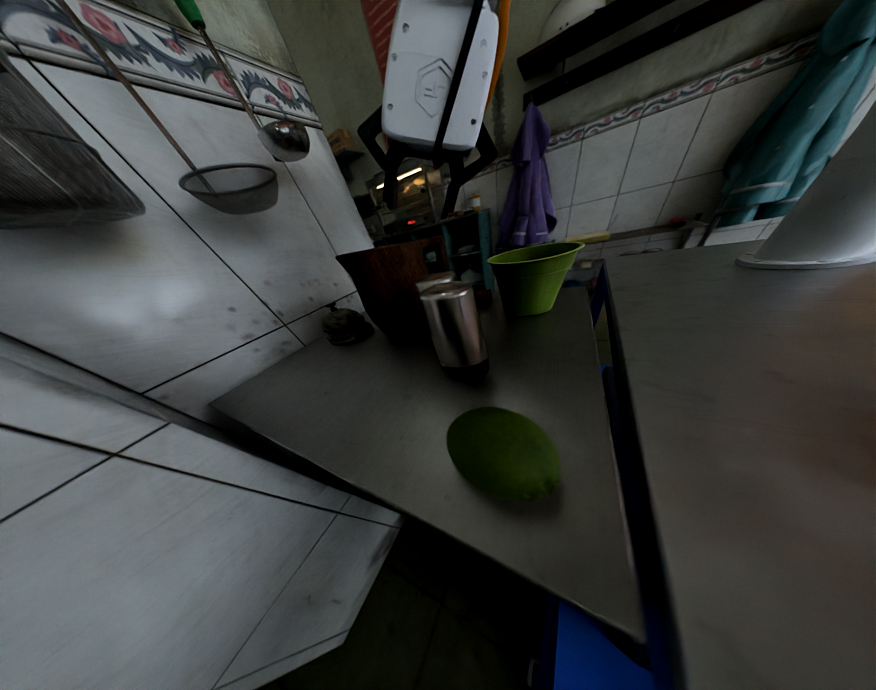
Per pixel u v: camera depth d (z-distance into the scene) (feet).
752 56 3.031
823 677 0.265
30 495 0.512
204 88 1.009
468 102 0.654
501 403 0.656
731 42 3.016
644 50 3.265
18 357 0.530
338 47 4.514
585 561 0.341
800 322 0.751
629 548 0.343
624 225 4.858
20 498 0.502
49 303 0.774
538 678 1.088
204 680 0.877
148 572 0.699
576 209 4.971
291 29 4.584
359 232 1.905
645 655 0.863
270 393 1.046
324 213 1.605
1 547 0.493
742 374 0.634
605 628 1.092
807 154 3.214
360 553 1.666
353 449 0.637
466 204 5.755
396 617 1.691
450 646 1.517
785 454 0.455
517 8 3.437
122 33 0.815
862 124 0.814
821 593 0.312
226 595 0.904
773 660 0.280
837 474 0.412
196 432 0.784
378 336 1.348
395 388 0.845
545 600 1.592
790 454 0.453
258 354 1.366
